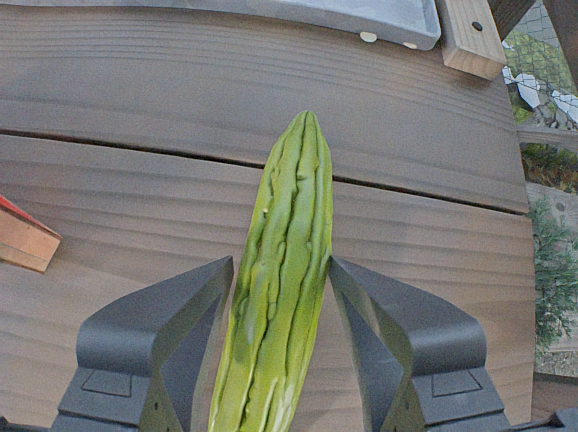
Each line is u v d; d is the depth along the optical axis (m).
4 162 0.164
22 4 0.200
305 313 0.126
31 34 0.196
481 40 0.206
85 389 0.061
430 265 0.174
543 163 1.108
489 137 0.207
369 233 0.176
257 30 0.212
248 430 0.110
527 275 0.179
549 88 0.964
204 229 0.167
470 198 0.190
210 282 0.111
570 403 0.205
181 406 0.092
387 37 0.216
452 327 0.071
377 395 0.095
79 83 0.186
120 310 0.078
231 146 0.183
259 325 0.121
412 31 0.207
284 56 0.207
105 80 0.188
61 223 0.159
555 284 0.717
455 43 0.203
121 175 0.171
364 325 0.115
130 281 0.155
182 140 0.181
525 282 0.178
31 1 0.197
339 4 0.225
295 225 0.133
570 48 0.258
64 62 0.190
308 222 0.136
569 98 0.951
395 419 0.074
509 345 0.164
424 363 0.067
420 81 0.214
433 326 0.072
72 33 0.198
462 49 0.202
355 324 0.116
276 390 0.115
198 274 0.113
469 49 0.202
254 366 0.118
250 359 0.118
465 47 0.201
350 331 0.115
